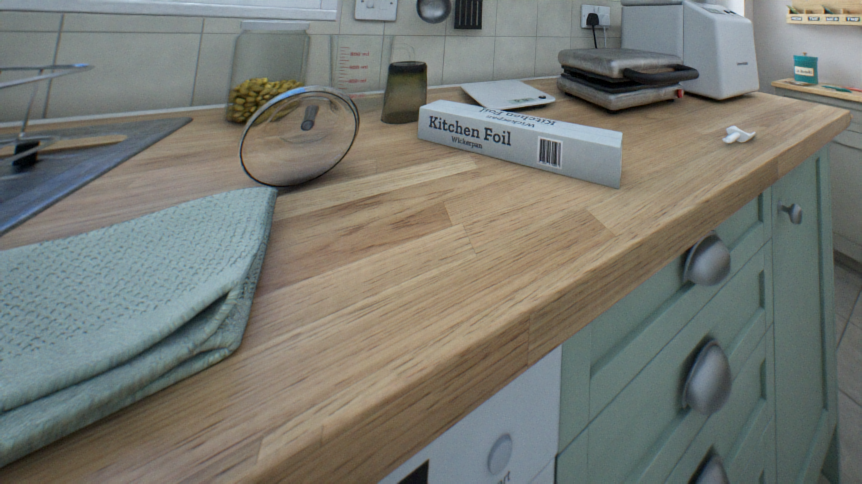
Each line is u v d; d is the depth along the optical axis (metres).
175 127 0.416
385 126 0.465
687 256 0.366
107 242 0.192
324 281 0.194
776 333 0.494
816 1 1.621
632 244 0.240
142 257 0.184
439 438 0.173
